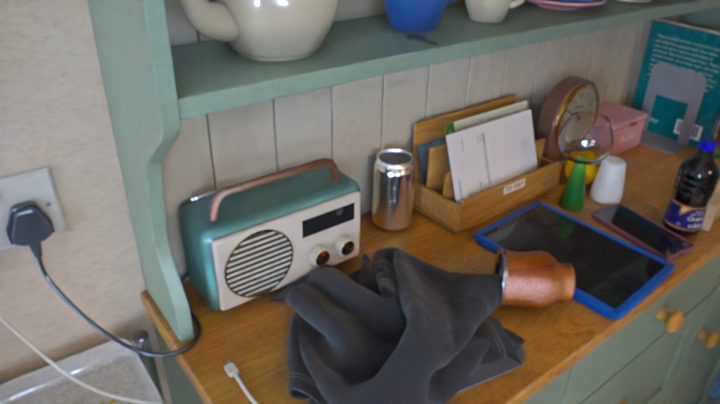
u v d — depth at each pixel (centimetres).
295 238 74.3
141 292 77.4
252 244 70.3
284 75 55.6
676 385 125.2
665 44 122.2
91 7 58.1
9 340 69.1
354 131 87.5
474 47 69.6
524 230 90.8
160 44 46.0
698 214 89.1
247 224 69.8
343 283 72.2
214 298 71.4
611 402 99.2
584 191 98.0
